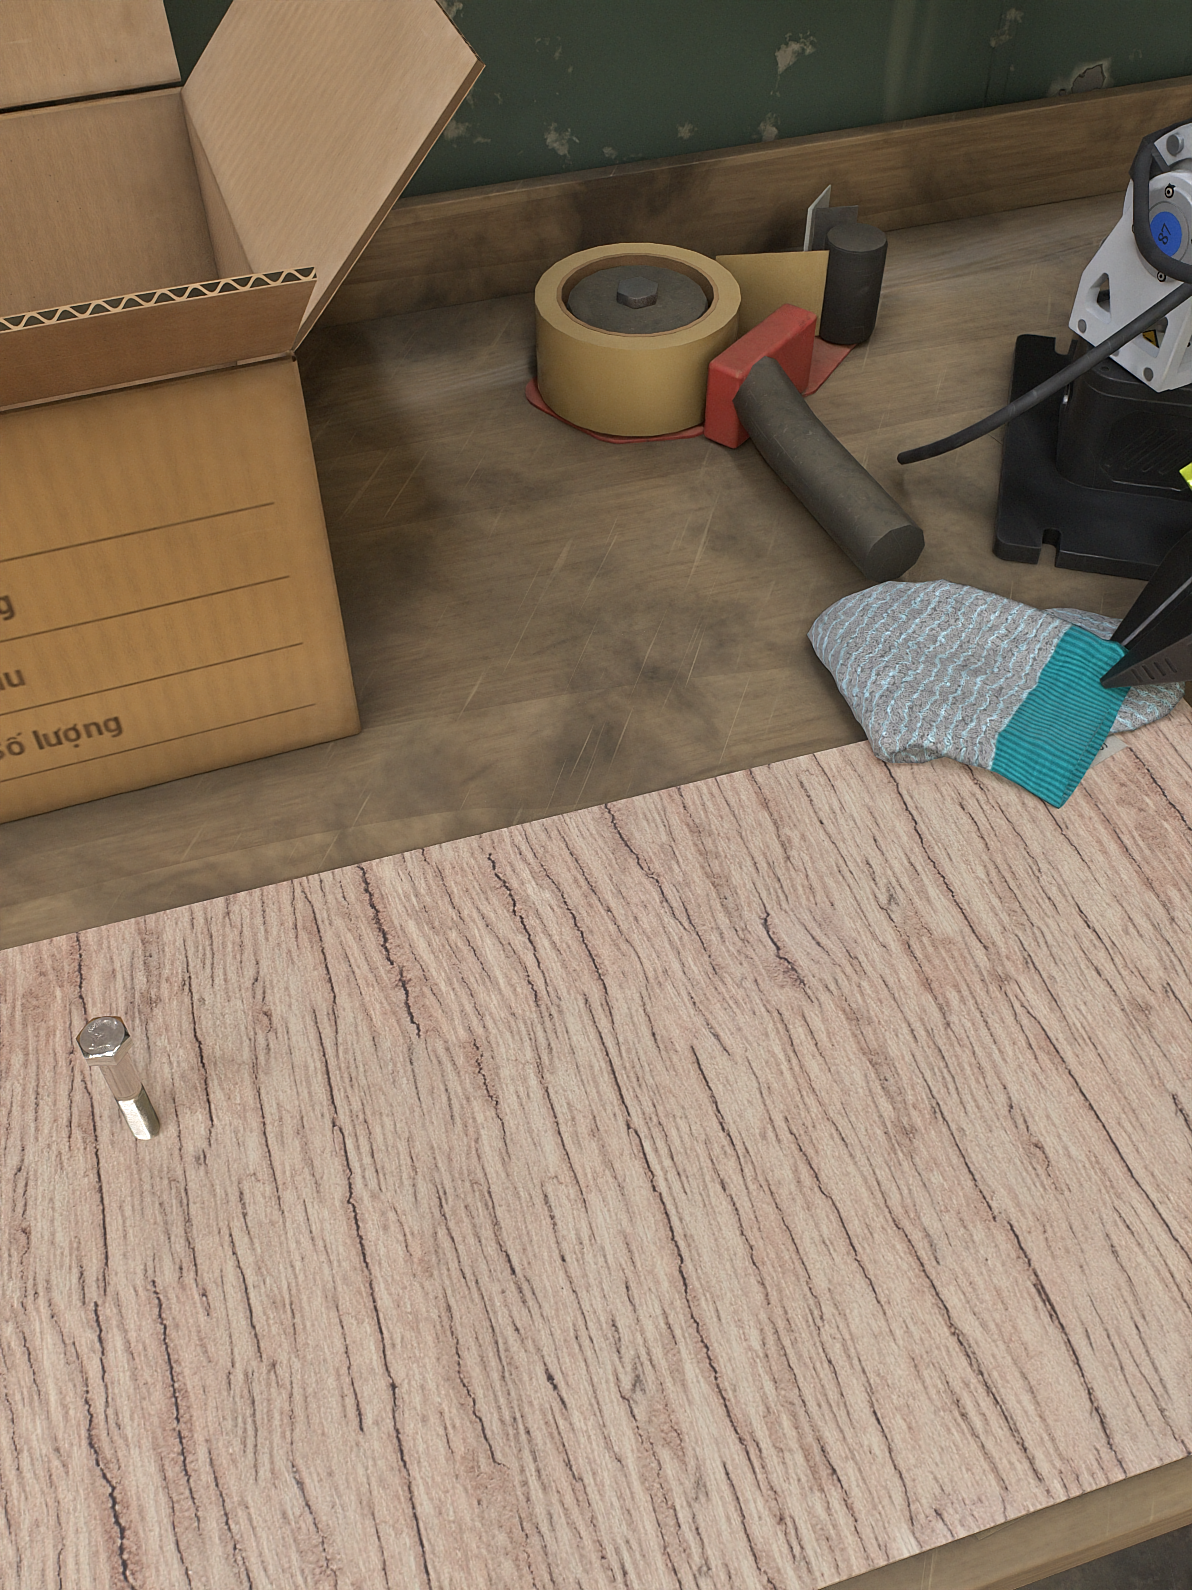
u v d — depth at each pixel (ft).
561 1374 1.361
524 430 2.389
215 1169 1.505
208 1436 1.328
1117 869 1.753
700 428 2.376
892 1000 1.633
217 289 1.147
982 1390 1.347
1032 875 1.749
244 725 1.845
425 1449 1.318
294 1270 1.432
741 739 1.917
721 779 1.858
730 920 1.709
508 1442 1.321
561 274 2.384
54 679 1.693
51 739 1.756
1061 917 1.706
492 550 2.184
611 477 2.301
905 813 1.816
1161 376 2.028
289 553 1.678
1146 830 1.793
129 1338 1.389
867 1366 1.363
